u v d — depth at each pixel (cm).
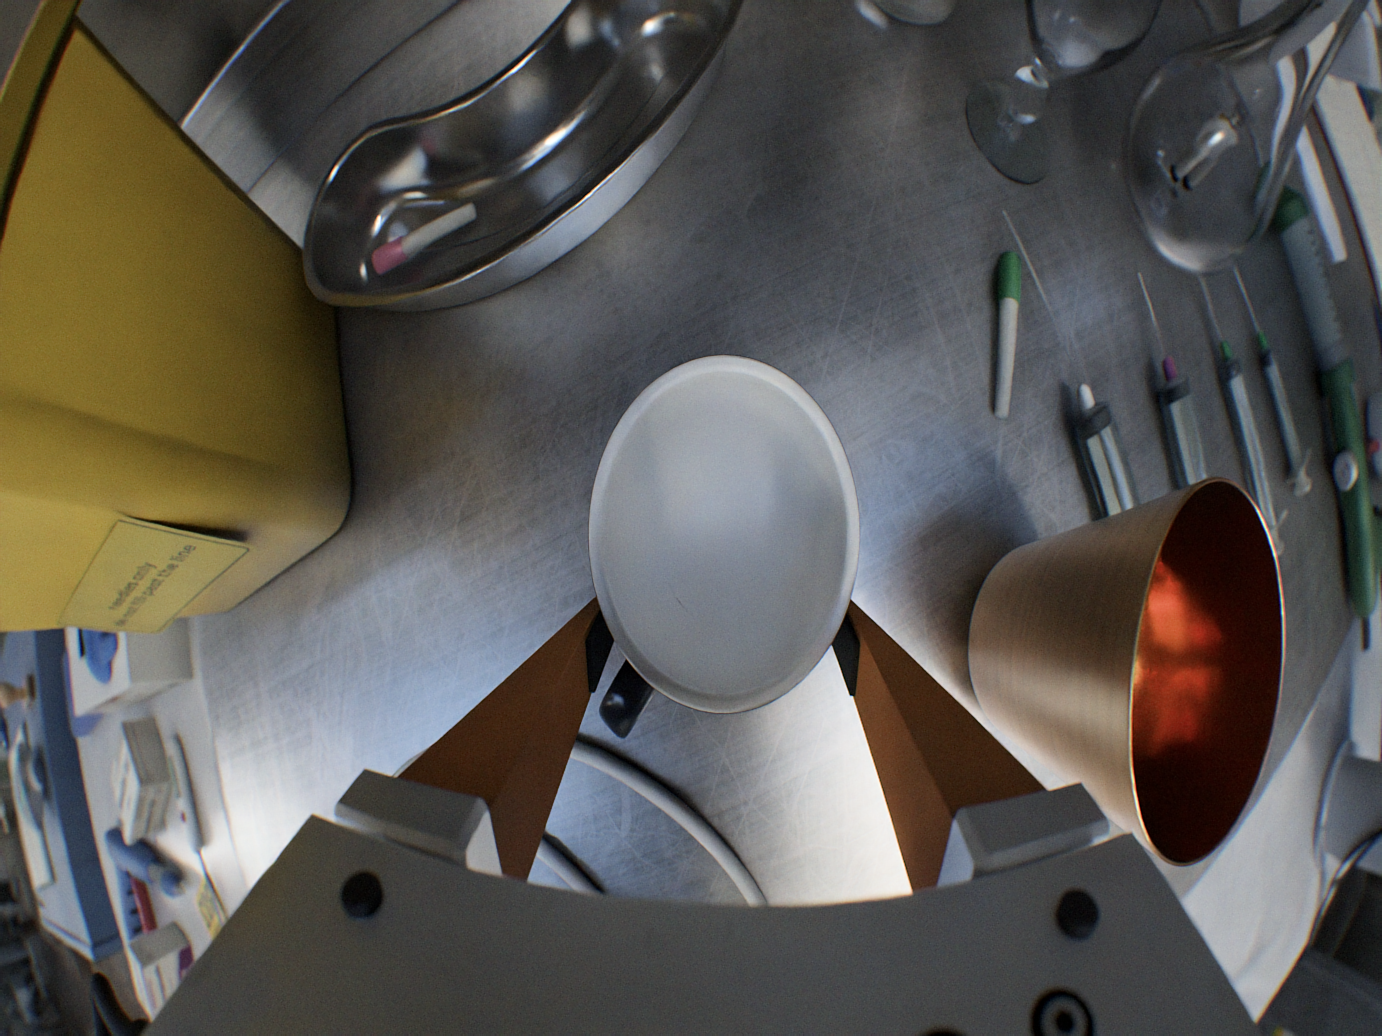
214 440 13.4
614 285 22.2
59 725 31.6
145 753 26.8
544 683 11.6
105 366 8.4
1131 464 18.5
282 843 21.6
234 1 17.0
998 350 19.4
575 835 20.0
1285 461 16.5
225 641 23.3
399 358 23.3
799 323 21.0
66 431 6.8
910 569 19.5
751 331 21.2
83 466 7.6
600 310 22.1
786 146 22.0
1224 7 19.5
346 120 26.0
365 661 21.9
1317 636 14.8
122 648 22.8
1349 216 15.5
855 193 21.3
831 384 20.6
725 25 18.4
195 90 19.2
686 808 19.1
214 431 13.5
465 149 21.7
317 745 21.8
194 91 19.1
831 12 22.6
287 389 18.5
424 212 23.9
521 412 22.1
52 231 5.8
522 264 20.6
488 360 22.6
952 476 19.6
